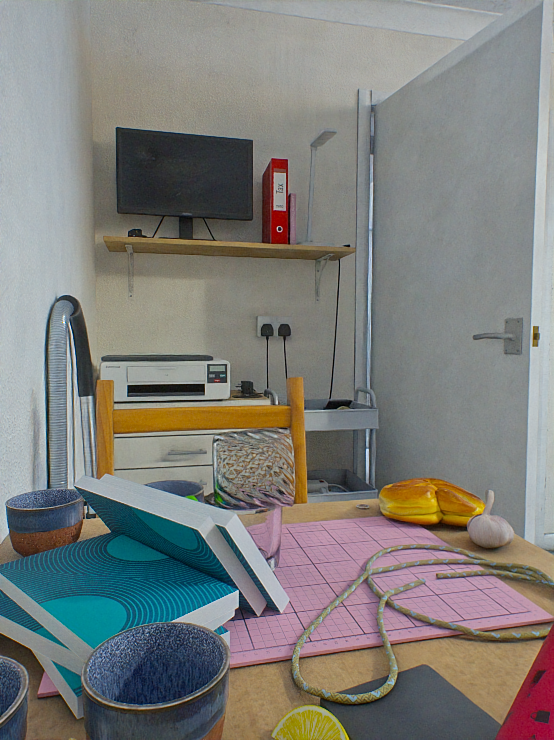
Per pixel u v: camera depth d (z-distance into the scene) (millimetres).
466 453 1787
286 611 511
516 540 707
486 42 1678
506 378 1624
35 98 1033
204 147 1982
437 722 363
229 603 450
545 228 2469
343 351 2292
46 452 1096
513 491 1609
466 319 1775
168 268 2105
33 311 990
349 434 2320
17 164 888
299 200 2210
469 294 1760
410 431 2063
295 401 1051
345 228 2263
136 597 444
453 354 1835
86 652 379
